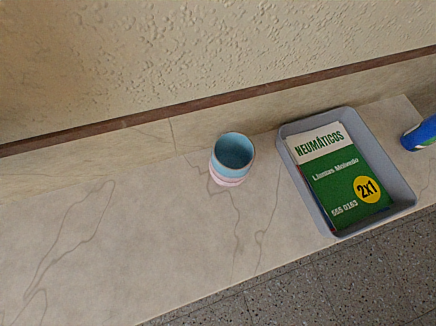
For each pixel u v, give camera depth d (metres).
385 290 1.183
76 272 0.391
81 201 0.439
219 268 0.410
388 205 0.471
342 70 0.398
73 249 0.405
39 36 0.200
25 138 0.301
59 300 0.374
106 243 0.413
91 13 0.198
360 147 0.522
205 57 0.282
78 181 0.443
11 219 0.417
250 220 0.448
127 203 0.443
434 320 1.145
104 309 0.374
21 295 0.373
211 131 0.444
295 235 0.443
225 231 0.436
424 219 1.351
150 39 0.237
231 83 0.342
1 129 0.275
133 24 0.218
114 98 0.291
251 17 0.254
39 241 0.406
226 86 0.344
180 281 0.397
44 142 0.309
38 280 0.383
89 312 0.370
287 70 0.359
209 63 0.293
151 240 0.420
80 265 0.396
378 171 0.496
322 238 0.444
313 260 1.215
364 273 1.208
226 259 0.417
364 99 0.554
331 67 0.392
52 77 0.238
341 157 0.507
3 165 0.330
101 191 0.449
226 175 0.398
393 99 0.599
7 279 0.380
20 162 0.337
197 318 1.075
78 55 0.227
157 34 0.235
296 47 0.320
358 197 0.473
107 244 0.412
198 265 0.409
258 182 0.480
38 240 0.406
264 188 0.476
